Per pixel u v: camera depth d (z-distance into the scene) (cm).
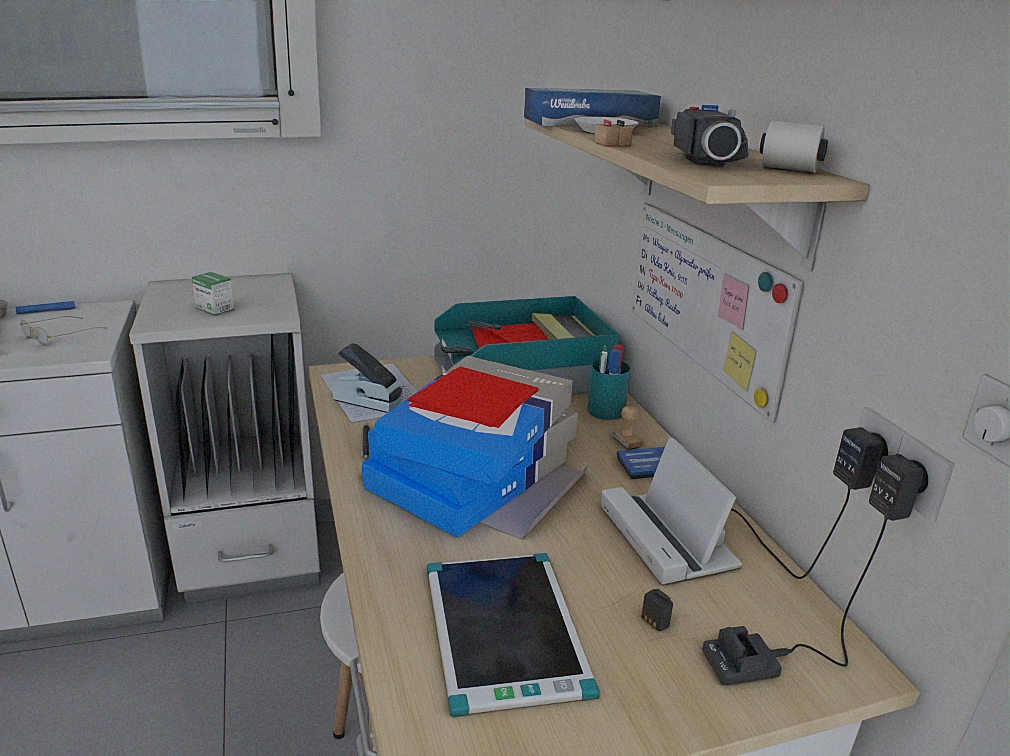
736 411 133.0
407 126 203.2
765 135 103.5
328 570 223.4
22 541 174.7
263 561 201.5
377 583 108.9
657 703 91.1
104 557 182.4
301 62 181.2
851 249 102.7
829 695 92.7
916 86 89.3
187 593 206.3
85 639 193.8
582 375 165.0
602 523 124.0
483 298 230.1
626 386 154.8
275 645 195.7
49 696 176.6
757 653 94.9
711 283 135.1
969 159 83.3
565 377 164.0
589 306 191.3
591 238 186.2
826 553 113.1
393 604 105.1
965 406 87.1
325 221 207.3
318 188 203.2
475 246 222.6
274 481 202.4
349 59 192.2
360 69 193.9
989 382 82.6
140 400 195.2
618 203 170.2
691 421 148.2
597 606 106.2
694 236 139.1
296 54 180.1
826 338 109.2
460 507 117.6
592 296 188.9
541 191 216.7
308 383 225.2
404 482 123.3
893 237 95.3
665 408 157.9
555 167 204.7
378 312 222.4
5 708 172.5
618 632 101.8
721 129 99.3
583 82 182.1
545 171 212.2
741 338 127.8
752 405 126.5
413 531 120.3
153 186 191.1
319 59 190.2
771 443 124.1
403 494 123.6
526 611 102.9
